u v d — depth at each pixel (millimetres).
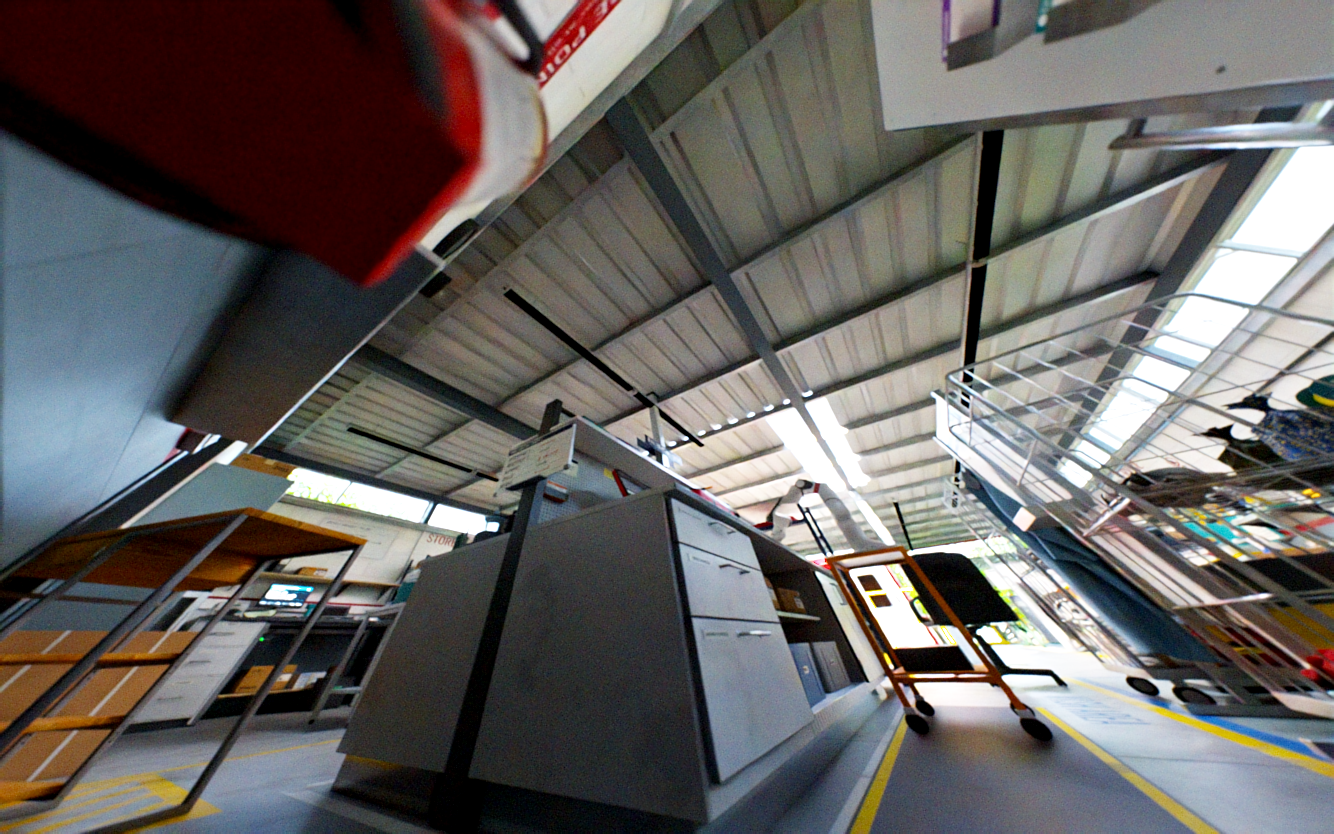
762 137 1961
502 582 1156
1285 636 949
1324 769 769
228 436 876
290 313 585
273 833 755
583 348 2801
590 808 613
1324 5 304
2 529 625
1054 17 390
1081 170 2182
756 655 880
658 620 755
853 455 5347
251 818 840
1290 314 926
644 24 883
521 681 852
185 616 2675
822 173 2126
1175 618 1661
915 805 705
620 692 699
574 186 2120
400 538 4796
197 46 91
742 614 949
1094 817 623
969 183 2239
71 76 94
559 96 875
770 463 5529
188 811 894
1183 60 388
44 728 1010
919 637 4701
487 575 1232
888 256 2610
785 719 816
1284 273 2130
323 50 93
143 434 748
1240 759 851
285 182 117
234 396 752
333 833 739
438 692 988
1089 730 1159
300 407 3788
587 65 825
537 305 2823
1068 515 1412
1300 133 363
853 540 1871
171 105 100
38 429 436
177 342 508
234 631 2868
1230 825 583
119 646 1394
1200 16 362
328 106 102
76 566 1172
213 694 2633
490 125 172
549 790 654
